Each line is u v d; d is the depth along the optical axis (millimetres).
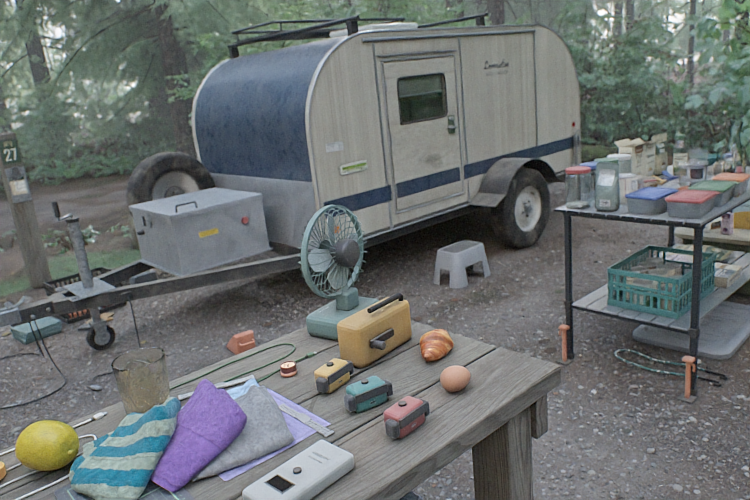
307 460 834
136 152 12976
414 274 4249
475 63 4217
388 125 3746
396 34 3693
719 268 2820
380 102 3678
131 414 962
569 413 2374
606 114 9415
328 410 1007
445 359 1146
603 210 2466
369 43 3561
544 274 3980
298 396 1063
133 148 13555
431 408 982
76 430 1024
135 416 946
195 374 1188
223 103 4067
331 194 3517
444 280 4051
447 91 4059
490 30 4279
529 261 4274
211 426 878
